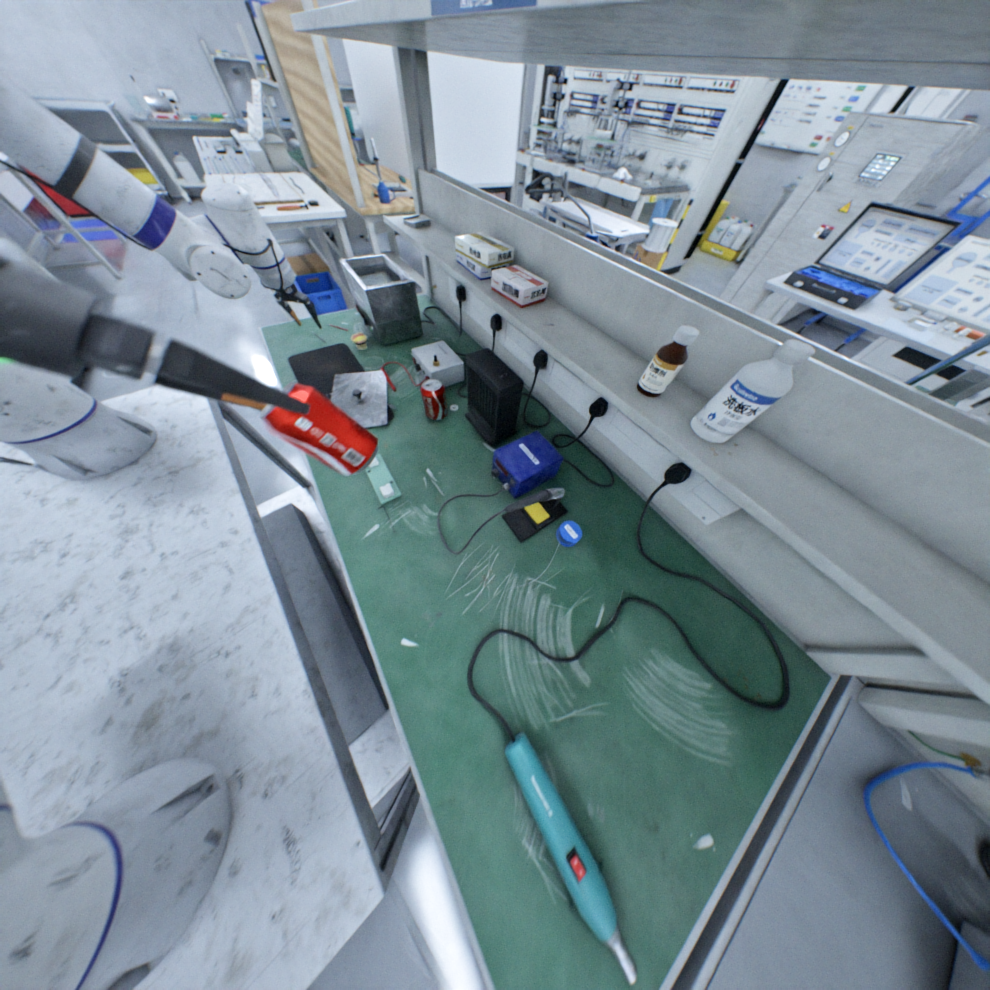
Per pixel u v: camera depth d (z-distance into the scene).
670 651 0.489
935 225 1.339
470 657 0.464
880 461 0.334
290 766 0.384
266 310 2.538
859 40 0.194
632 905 0.332
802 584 0.468
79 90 3.369
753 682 0.471
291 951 0.304
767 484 0.366
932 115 2.809
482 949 0.309
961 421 0.304
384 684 0.438
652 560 0.576
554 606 0.518
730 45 0.255
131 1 3.182
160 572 0.513
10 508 0.563
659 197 2.797
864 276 1.539
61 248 2.982
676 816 0.376
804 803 0.392
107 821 0.284
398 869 0.811
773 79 2.405
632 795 0.385
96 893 0.245
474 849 0.349
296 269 2.219
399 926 0.757
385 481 0.644
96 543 0.535
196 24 3.459
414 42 0.542
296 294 0.825
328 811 0.363
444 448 0.721
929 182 2.185
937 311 1.455
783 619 0.524
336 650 0.901
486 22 0.279
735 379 0.347
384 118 2.289
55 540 0.533
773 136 3.651
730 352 0.410
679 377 0.487
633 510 0.651
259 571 0.526
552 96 3.137
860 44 0.203
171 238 0.514
